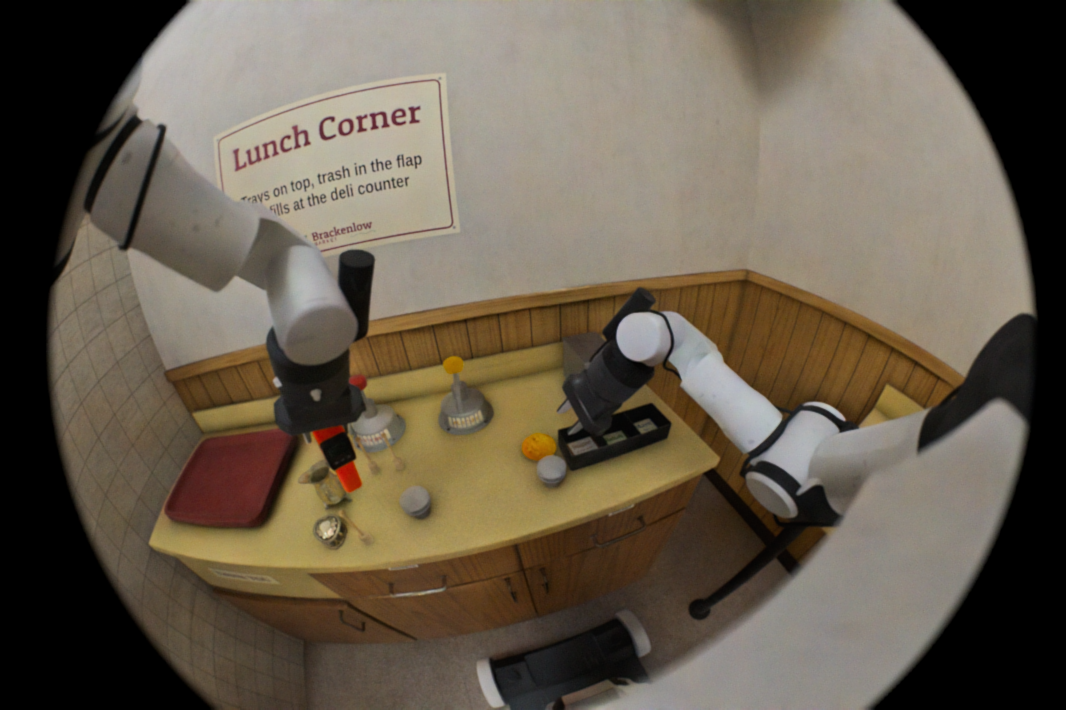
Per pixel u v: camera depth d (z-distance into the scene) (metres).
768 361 1.019
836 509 0.181
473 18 0.449
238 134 0.387
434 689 0.616
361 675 0.600
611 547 0.647
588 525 0.547
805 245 0.774
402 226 0.643
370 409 0.654
